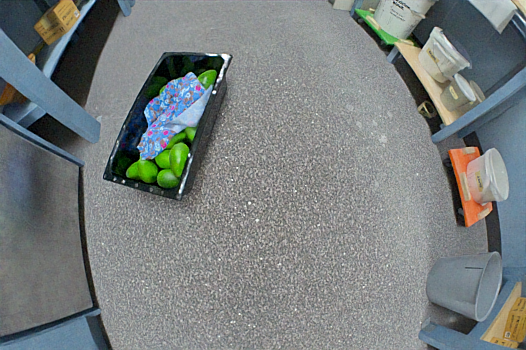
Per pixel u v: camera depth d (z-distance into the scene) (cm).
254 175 61.3
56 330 26.1
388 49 79.3
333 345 48.6
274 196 59.9
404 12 53.9
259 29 78.4
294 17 82.1
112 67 74.3
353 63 74.2
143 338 48.3
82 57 79.2
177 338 49.1
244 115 66.2
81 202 58.7
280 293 53.3
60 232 42.4
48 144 42.2
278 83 69.8
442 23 49.1
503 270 36.7
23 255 25.6
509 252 37.3
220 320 51.1
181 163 47.5
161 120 54.4
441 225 57.3
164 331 49.5
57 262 37.7
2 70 14.9
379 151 63.9
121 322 49.2
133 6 91.7
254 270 54.9
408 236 56.7
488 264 33.4
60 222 43.4
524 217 29.3
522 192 31.2
